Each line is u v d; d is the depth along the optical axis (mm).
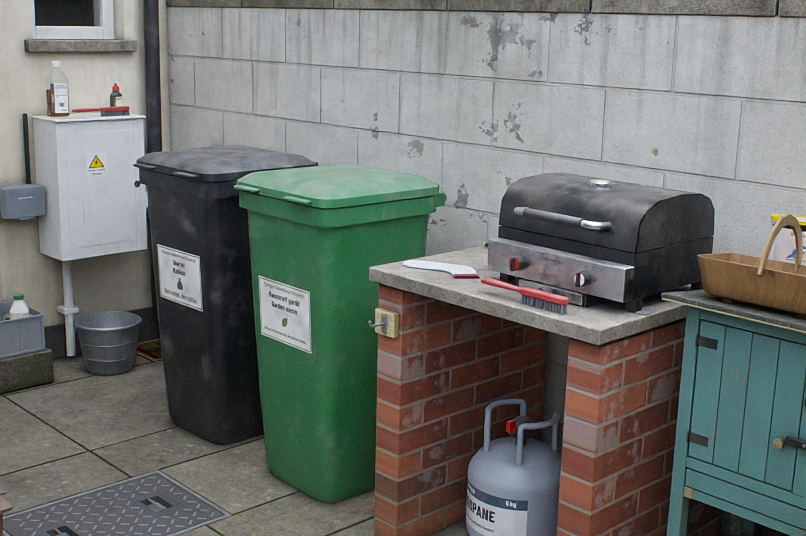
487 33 3466
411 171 3817
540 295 2584
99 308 4880
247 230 3697
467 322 3160
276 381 3461
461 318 3138
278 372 3442
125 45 4683
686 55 2947
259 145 4466
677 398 2754
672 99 3000
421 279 2857
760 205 2848
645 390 2635
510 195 2816
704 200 2707
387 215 3253
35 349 4378
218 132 4673
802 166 2748
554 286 2785
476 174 3589
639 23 3044
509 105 3440
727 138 2892
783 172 2789
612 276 2540
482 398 3275
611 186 2737
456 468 3249
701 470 2538
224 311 3704
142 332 5055
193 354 3820
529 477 2939
